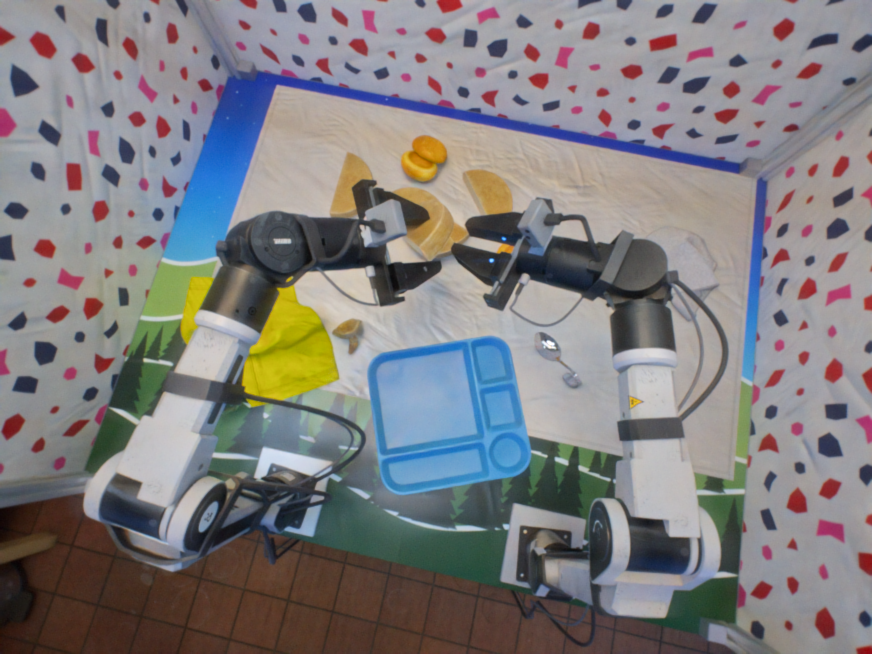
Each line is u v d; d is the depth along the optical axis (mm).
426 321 852
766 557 712
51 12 574
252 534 1559
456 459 798
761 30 653
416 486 780
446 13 737
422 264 556
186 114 860
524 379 830
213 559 1542
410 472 794
